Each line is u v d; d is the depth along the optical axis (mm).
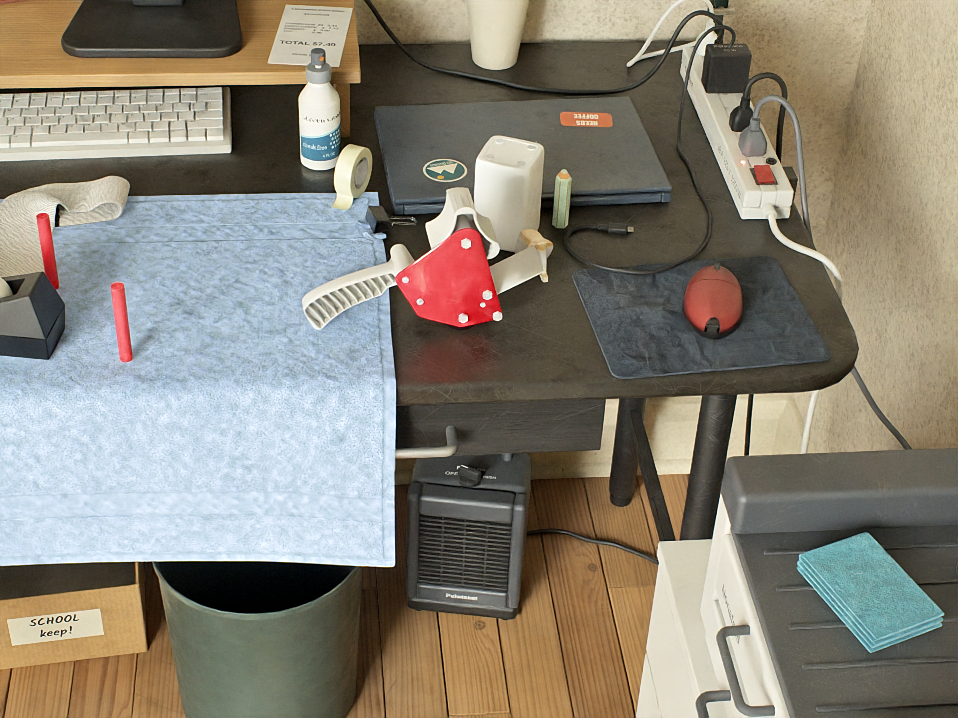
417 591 2239
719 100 1875
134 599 2127
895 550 1289
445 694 2154
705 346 1550
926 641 1212
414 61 2002
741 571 1280
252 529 1559
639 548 2389
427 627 2248
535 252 1563
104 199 1682
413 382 1494
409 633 2238
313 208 1717
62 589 2248
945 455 1323
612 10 2064
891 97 2029
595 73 1995
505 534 2159
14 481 1501
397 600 2287
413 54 2017
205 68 1774
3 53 1785
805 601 1241
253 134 1845
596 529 2418
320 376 1488
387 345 1530
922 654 1202
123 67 1769
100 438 1480
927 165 1917
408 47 2032
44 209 1670
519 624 2258
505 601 2231
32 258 1616
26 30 1831
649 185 1747
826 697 1165
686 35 2096
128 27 1818
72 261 1622
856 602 1220
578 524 2425
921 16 1921
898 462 1314
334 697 2046
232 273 1615
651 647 1560
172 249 1645
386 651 2210
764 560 1275
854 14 2101
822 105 2181
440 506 2134
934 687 1176
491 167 1618
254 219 1695
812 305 1616
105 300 1571
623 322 1576
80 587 2253
